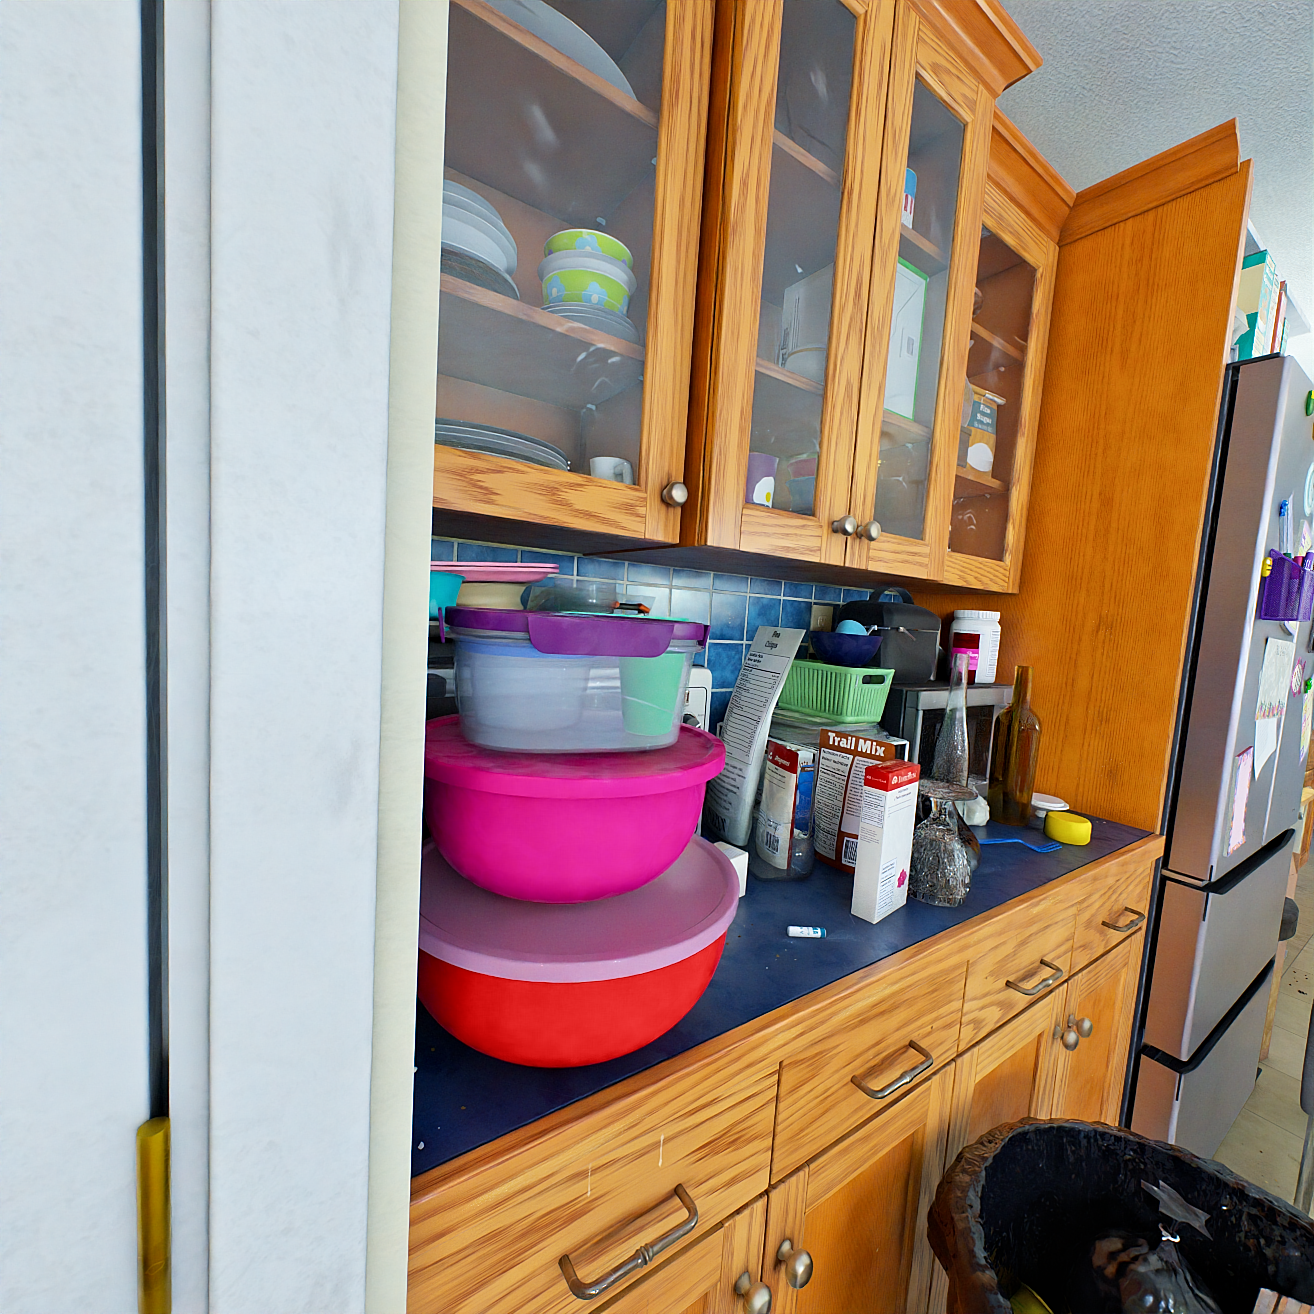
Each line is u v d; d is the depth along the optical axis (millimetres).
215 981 236
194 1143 251
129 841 229
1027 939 857
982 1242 608
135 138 210
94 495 213
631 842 420
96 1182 235
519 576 782
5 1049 216
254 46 212
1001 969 819
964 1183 669
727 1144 534
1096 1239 682
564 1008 398
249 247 217
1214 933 1159
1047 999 925
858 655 1088
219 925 234
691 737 554
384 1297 305
